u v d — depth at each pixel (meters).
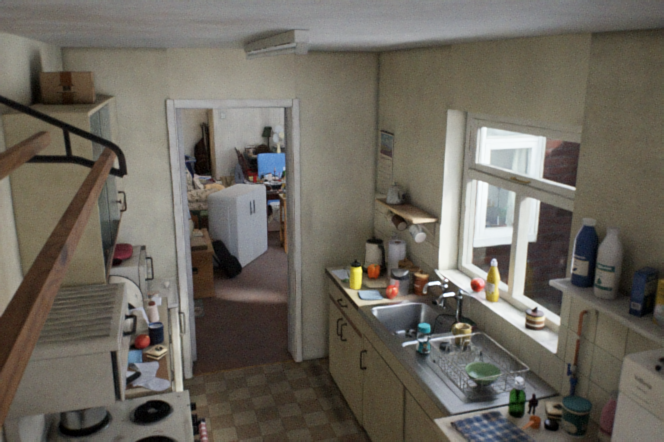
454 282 3.303
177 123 4.052
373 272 3.800
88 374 1.829
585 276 2.140
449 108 3.242
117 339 1.837
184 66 3.827
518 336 2.742
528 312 2.710
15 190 2.162
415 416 2.826
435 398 2.464
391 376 3.045
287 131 4.262
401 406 2.939
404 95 3.815
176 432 2.234
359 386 3.574
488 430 2.215
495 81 2.788
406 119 3.810
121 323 1.989
